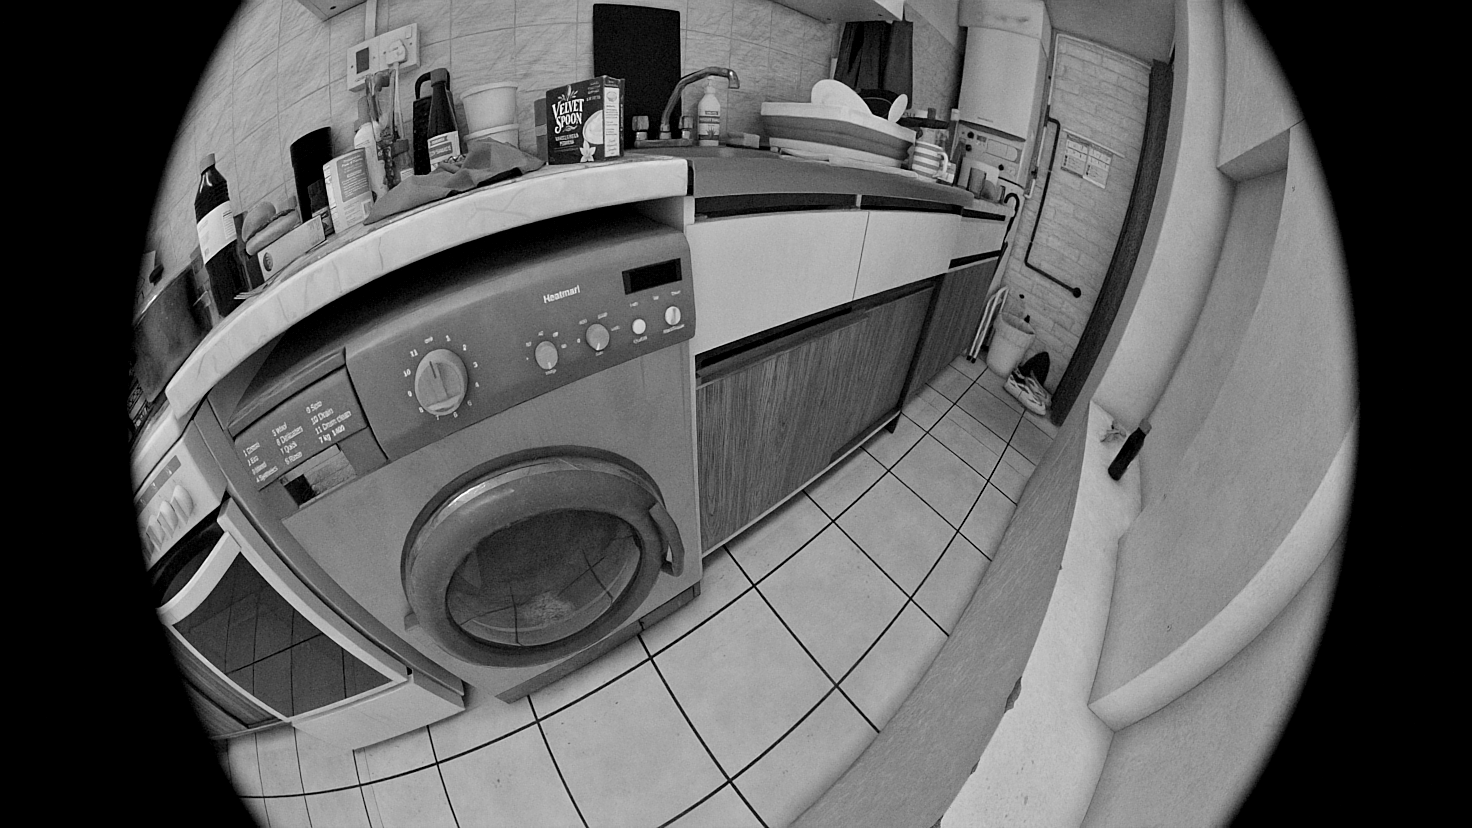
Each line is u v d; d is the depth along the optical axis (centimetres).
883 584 95.0
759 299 56.8
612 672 72.4
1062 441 91.7
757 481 87.0
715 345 55.7
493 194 25.3
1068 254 147.2
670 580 74.3
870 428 127.8
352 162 23.5
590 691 67.9
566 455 40.7
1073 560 38.9
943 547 104.0
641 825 46.3
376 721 34.0
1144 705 15.0
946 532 108.4
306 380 16.2
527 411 35.4
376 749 35.2
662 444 52.2
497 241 38.0
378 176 31.9
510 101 46.0
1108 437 59.0
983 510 115.1
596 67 60.7
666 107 70.4
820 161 49.2
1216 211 26.3
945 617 85.9
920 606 89.2
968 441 143.6
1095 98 94.7
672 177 36.2
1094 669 25.6
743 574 96.6
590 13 53.3
